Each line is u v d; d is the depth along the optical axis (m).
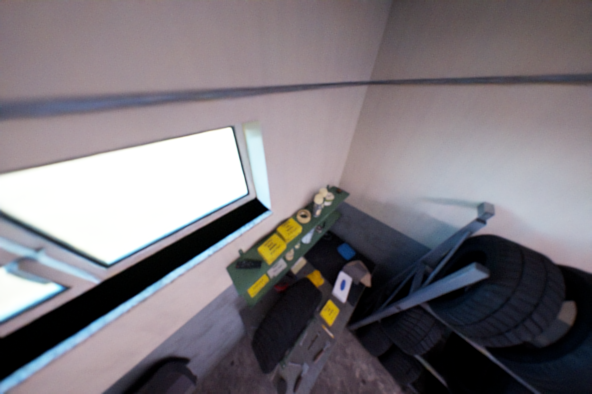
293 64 0.546
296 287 0.970
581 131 0.559
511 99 0.638
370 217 1.465
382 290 1.521
